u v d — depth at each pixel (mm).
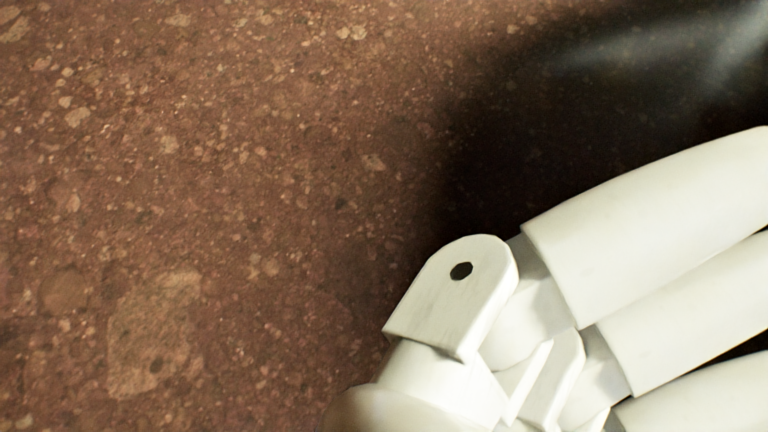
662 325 67
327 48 319
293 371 233
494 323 57
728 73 305
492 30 324
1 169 284
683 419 75
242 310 246
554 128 290
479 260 60
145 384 232
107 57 320
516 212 267
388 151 285
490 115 295
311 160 283
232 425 224
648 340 67
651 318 68
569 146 284
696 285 68
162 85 309
